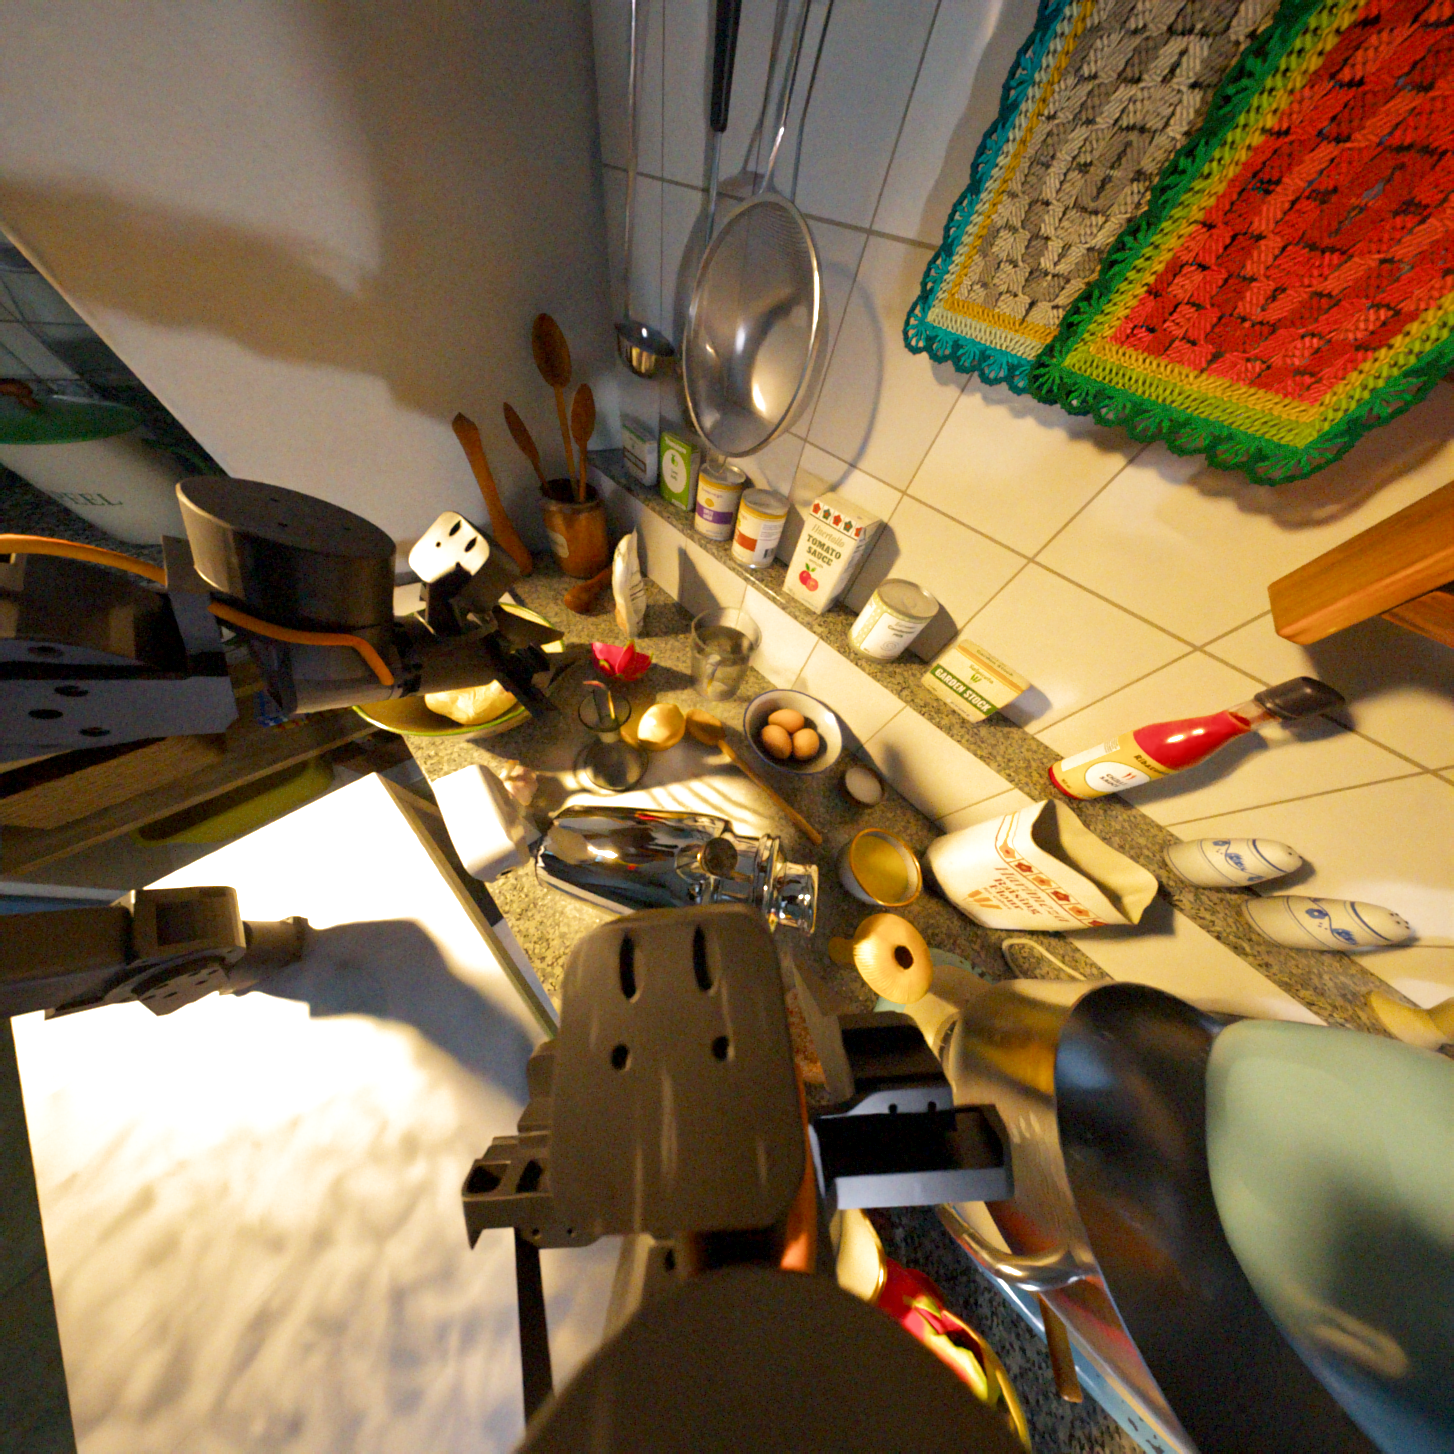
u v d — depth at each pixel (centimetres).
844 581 44.3
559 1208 5.7
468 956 37.8
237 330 35.1
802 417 40.6
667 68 33.2
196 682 14.4
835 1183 9.7
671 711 44.5
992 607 36.8
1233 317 18.5
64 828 70.6
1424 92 13.8
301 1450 22.5
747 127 31.3
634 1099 6.1
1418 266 15.2
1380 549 18.5
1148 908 34.7
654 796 44.8
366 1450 22.8
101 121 26.2
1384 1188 11.4
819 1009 14.2
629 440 57.4
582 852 29.7
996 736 39.5
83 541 52.2
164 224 29.8
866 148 27.1
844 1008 14.1
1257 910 30.7
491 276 43.2
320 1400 23.5
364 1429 23.2
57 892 71.7
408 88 32.5
